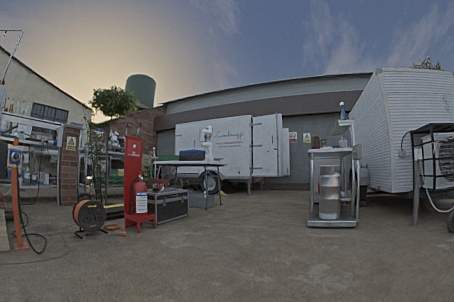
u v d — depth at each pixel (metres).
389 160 1.633
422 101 1.408
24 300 0.289
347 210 2.261
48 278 0.528
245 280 0.844
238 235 1.589
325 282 0.734
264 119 4.251
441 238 0.698
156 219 1.801
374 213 1.889
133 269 0.871
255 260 1.081
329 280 0.745
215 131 4.831
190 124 5.204
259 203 3.285
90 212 1.261
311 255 1.079
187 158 2.919
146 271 0.874
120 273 0.800
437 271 0.414
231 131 4.636
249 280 0.842
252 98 6.633
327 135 5.053
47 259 0.689
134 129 6.752
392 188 1.531
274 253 1.174
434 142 1.022
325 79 5.554
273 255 1.142
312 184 2.108
